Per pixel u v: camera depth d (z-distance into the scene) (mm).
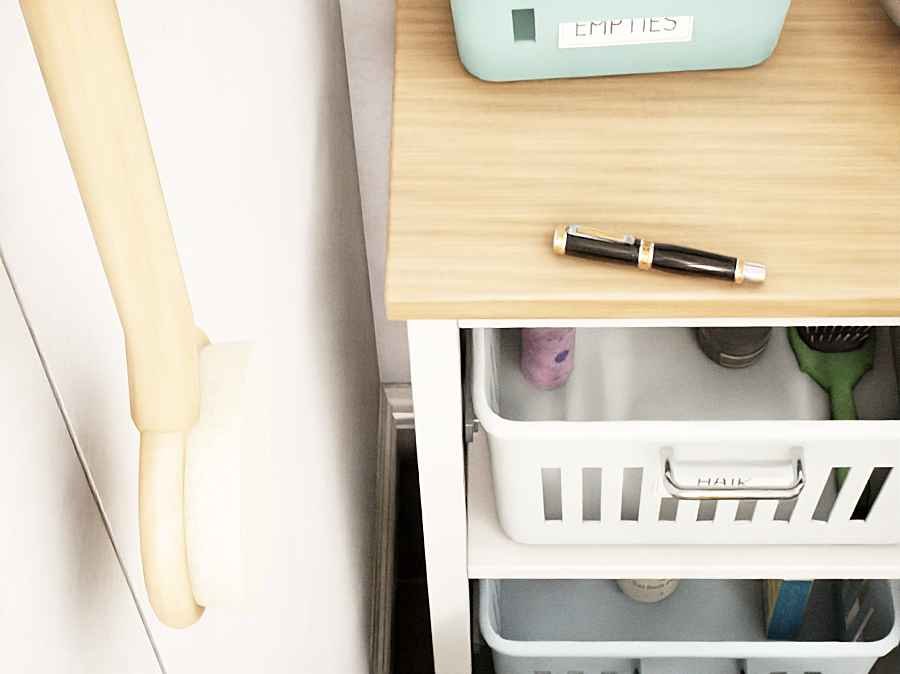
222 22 790
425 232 1052
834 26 1125
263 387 527
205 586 489
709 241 1041
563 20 1055
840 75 1104
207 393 485
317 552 1188
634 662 1488
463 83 1112
